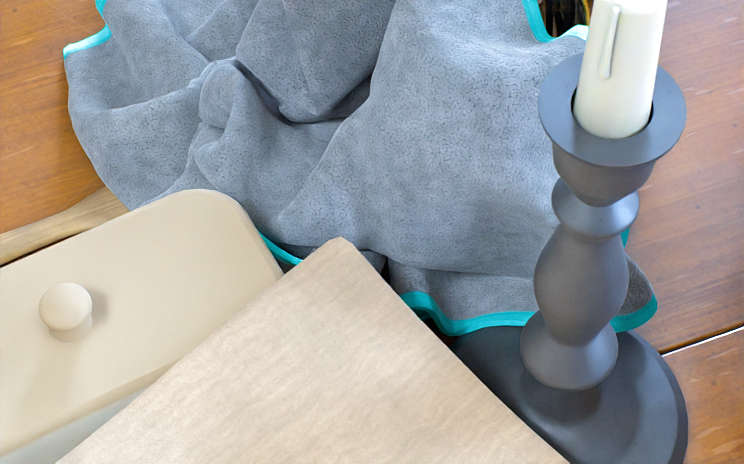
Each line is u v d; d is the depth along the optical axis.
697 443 0.619
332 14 0.633
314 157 0.648
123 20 0.710
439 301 0.638
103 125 0.677
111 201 0.677
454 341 0.645
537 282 0.537
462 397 0.580
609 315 0.536
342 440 0.561
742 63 0.722
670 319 0.650
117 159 0.673
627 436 0.604
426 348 0.585
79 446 0.543
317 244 0.624
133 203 0.664
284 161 0.644
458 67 0.582
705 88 0.715
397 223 0.611
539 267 0.536
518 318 0.634
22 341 0.572
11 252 0.663
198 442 0.550
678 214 0.678
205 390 0.560
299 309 0.577
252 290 0.583
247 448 0.552
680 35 0.732
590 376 0.566
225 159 0.628
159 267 0.588
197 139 0.657
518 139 0.585
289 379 0.567
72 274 0.587
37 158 0.698
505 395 0.607
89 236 0.596
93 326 0.575
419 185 0.598
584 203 0.496
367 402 0.571
